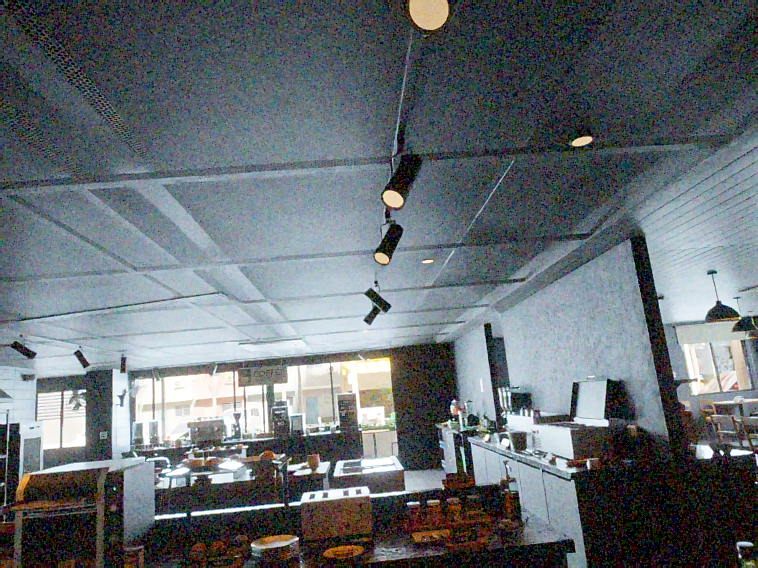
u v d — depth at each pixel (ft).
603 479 11.891
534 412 18.133
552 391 18.454
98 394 32.843
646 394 12.488
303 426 33.953
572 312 16.284
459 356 34.010
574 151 7.596
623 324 13.295
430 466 35.260
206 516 8.651
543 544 6.848
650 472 11.964
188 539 8.003
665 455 11.896
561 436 14.037
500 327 29.807
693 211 11.000
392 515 8.660
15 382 27.253
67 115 5.495
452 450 28.864
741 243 14.384
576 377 16.367
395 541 7.572
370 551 7.192
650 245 13.648
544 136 7.363
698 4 4.944
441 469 34.175
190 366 35.996
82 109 5.715
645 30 5.259
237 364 36.153
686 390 37.022
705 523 11.684
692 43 5.538
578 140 7.139
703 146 7.823
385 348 36.693
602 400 14.135
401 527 8.339
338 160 7.145
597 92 6.008
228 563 6.956
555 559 6.908
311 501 7.598
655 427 12.214
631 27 4.920
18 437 23.863
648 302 12.362
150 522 8.161
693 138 7.700
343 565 6.702
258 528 8.690
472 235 11.844
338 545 7.636
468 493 8.939
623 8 4.912
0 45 4.395
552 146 7.317
